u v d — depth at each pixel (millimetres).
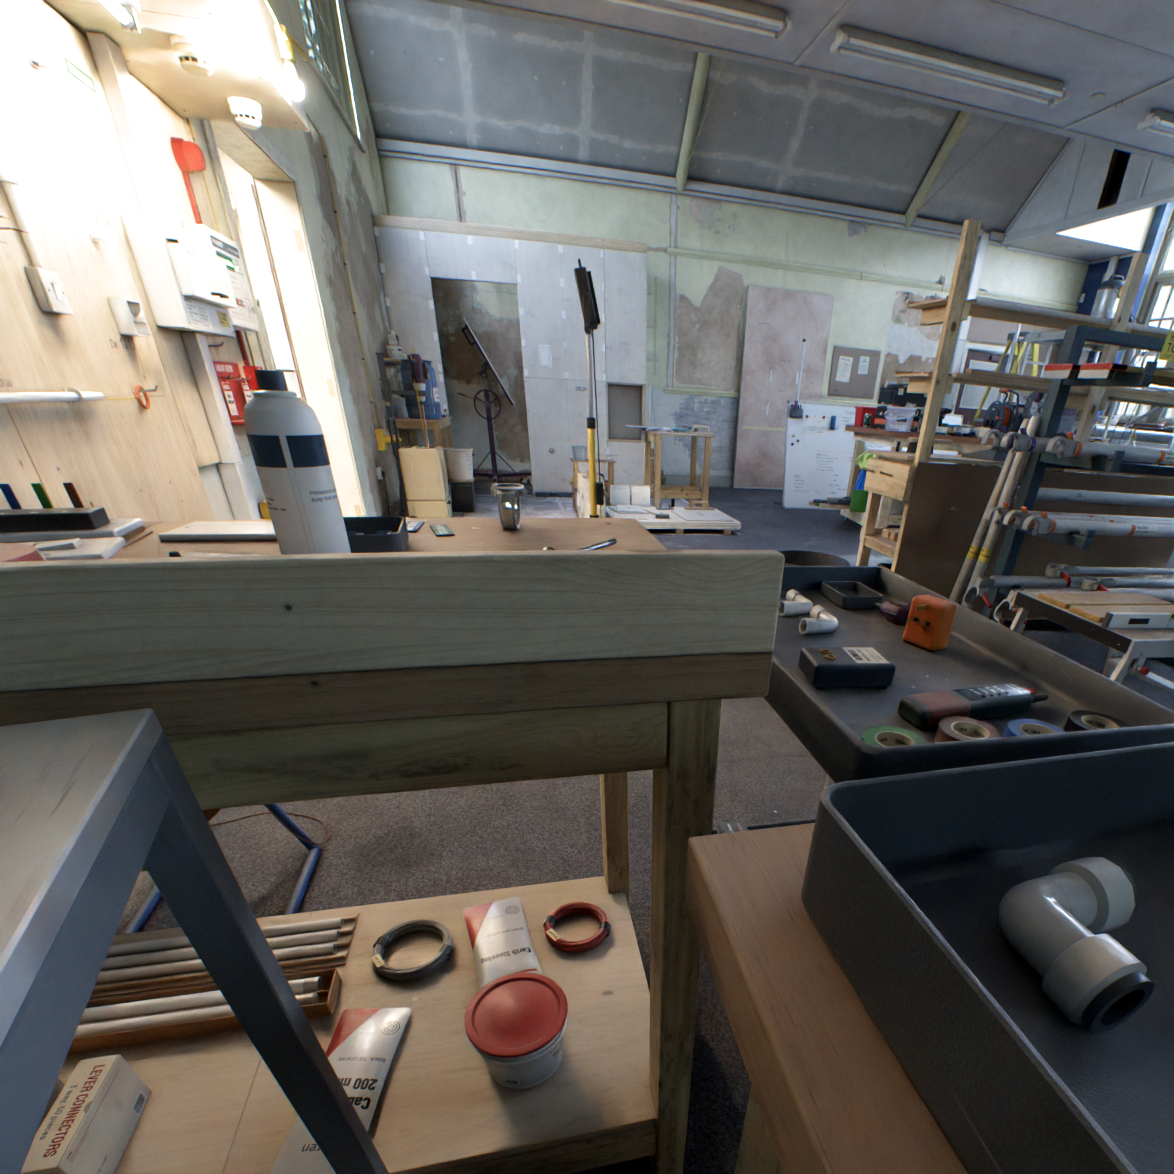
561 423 6918
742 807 1906
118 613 332
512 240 5907
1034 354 8180
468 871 1588
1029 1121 123
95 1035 862
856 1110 162
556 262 6090
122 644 341
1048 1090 117
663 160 6671
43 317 1393
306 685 381
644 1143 862
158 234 1758
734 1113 1085
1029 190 7425
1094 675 757
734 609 426
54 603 321
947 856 242
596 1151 841
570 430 6981
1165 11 3276
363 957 1055
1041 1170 121
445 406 6545
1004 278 8302
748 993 196
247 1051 892
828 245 7609
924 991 153
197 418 2091
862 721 705
